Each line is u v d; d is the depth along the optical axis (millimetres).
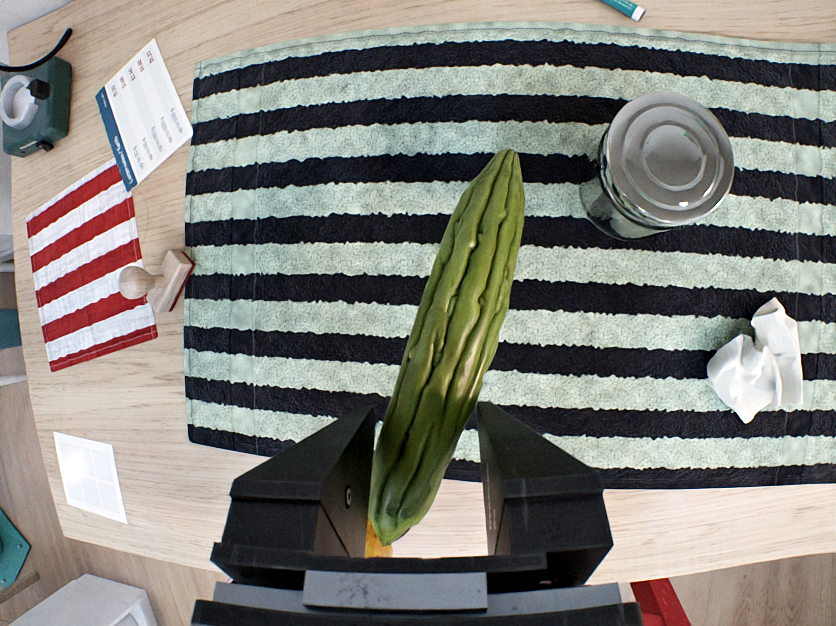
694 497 286
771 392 265
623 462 292
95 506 396
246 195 331
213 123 333
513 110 290
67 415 394
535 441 139
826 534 266
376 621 85
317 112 316
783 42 248
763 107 255
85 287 374
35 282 391
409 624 84
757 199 262
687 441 282
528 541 99
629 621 79
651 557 294
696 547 287
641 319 284
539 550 97
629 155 194
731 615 1072
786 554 273
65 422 395
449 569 93
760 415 270
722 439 277
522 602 90
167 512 374
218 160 334
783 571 1036
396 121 306
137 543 387
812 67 245
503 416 171
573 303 292
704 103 264
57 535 1579
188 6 337
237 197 332
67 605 1336
